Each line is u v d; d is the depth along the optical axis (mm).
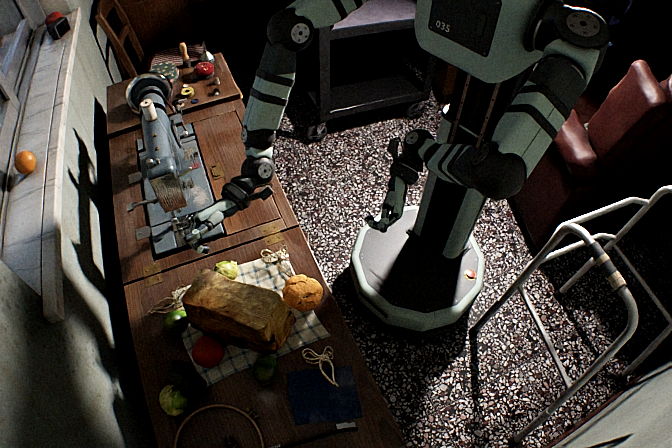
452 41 774
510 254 1897
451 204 1367
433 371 1569
